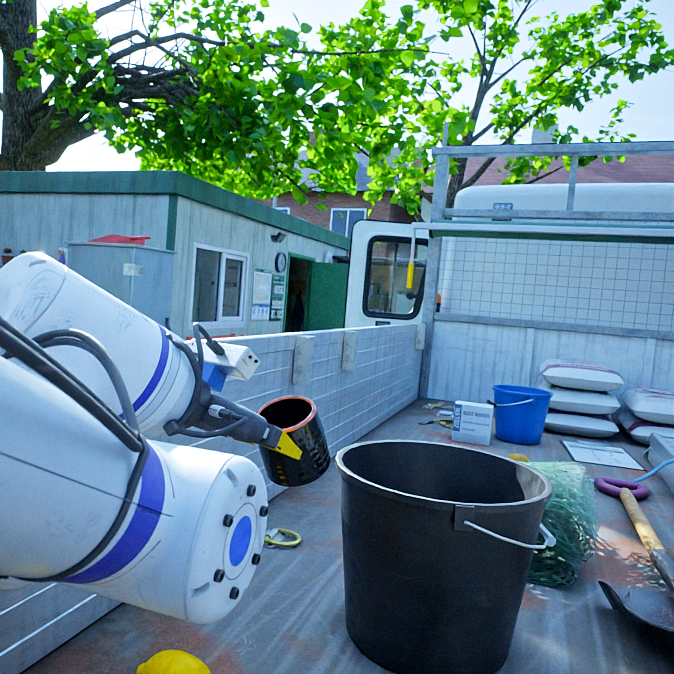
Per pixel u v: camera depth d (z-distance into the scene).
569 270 2.806
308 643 0.826
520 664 0.815
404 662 0.762
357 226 4.083
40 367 0.205
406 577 0.743
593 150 2.719
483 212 2.923
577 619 0.948
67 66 6.465
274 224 7.310
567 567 1.043
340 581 1.014
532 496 0.865
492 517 0.717
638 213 2.673
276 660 0.782
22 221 6.098
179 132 7.097
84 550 0.268
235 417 0.518
